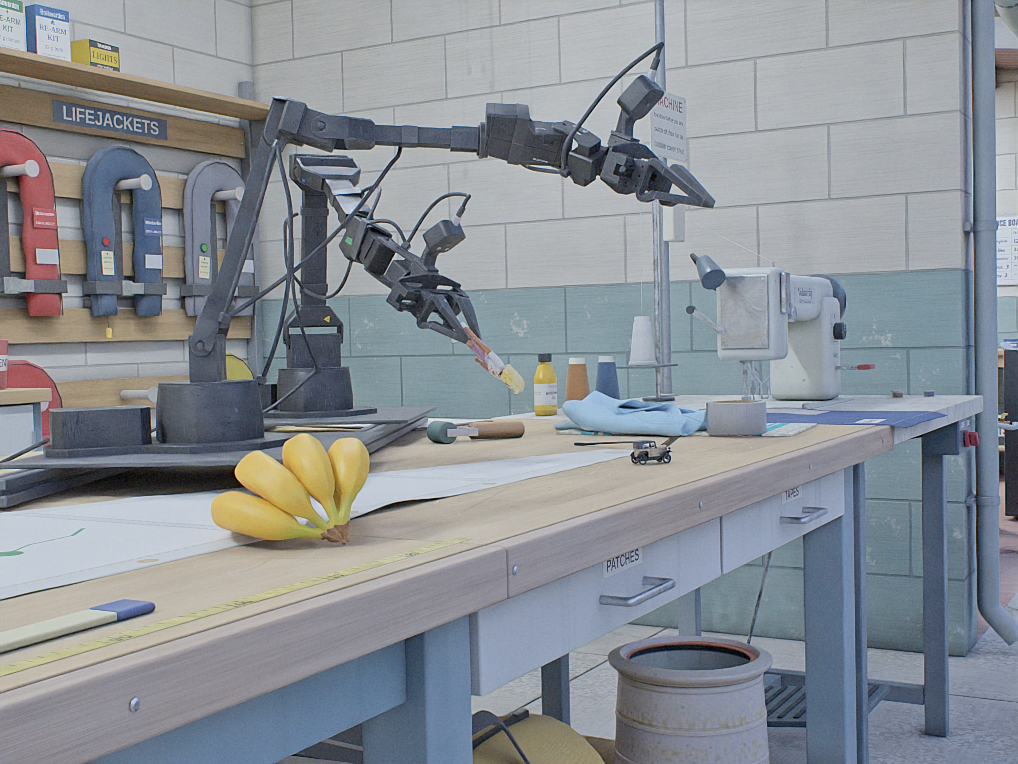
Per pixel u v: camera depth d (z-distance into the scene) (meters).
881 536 3.827
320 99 4.780
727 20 3.986
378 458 1.830
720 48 4.002
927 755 2.890
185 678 0.727
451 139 1.606
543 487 1.438
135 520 1.250
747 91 3.965
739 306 2.607
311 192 2.174
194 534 1.150
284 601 0.849
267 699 0.909
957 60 3.655
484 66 4.425
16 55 3.666
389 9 4.608
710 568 1.600
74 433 1.518
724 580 4.080
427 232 1.825
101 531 1.182
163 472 1.709
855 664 2.347
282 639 0.801
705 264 2.558
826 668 2.181
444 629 1.074
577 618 1.278
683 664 2.171
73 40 4.175
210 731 0.858
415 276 1.811
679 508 1.369
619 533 1.236
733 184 4.002
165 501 1.387
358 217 1.955
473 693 1.121
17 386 3.882
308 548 1.061
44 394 3.355
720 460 1.684
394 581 0.913
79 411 1.519
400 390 4.664
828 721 2.183
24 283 3.885
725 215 4.020
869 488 3.838
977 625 4.112
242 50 4.883
